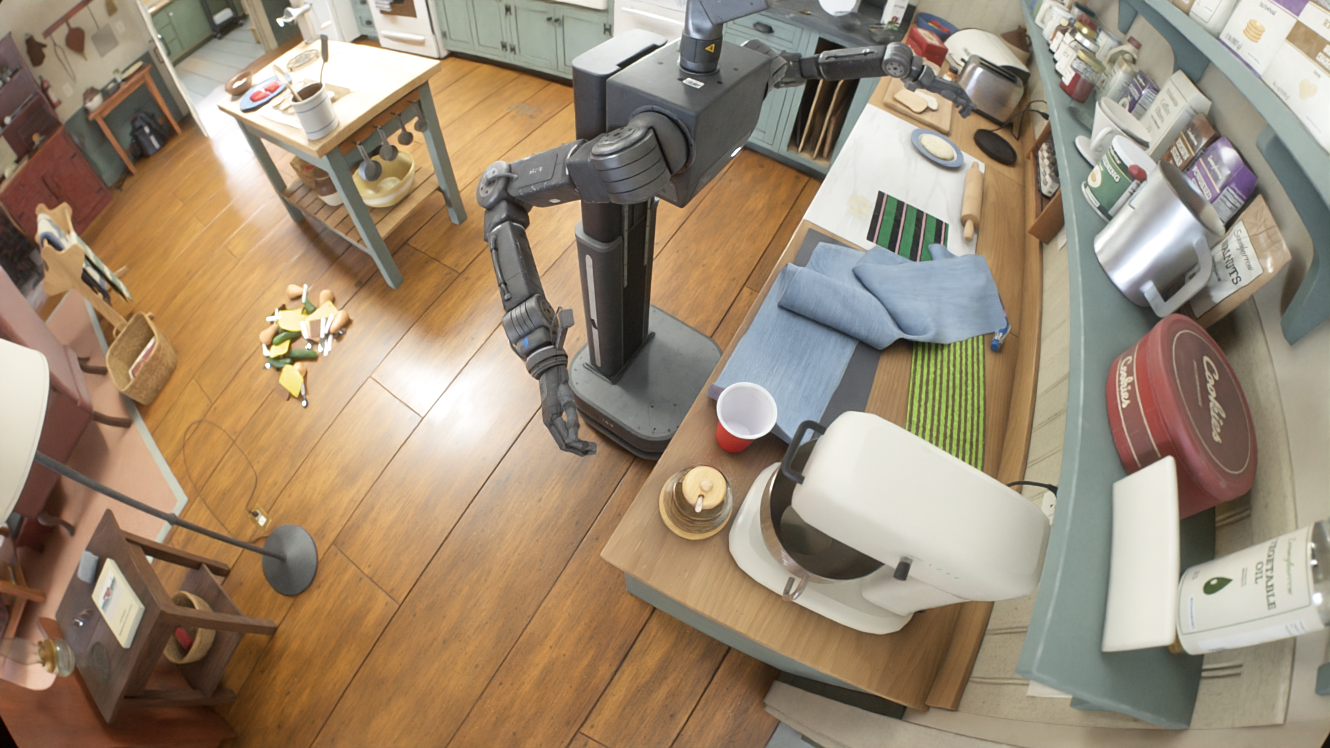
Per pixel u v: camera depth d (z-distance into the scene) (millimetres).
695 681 1409
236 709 1100
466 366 1900
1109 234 445
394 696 1270
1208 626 201
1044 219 1033
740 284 2194
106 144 2227
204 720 958
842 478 486
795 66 1080
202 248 2121
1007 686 508
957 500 476
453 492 1653
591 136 855
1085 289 435
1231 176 346
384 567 1488
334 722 1177
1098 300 429
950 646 688
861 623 690
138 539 925
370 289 2048
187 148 2632
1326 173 105
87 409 1267
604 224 1050
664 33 2246
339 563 1468
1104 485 321
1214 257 370
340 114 1379
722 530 789
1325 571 129
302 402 1751
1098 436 345
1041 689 437
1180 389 281
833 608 700
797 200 2506
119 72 1985
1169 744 212
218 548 1395
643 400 1617
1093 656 249
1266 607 152
